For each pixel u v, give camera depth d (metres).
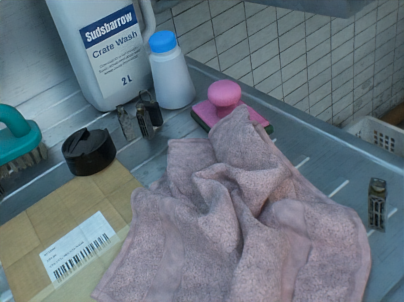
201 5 0.906
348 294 0.337
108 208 0.476
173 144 0.514
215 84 0.525
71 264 0.429
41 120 0.675
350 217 0.377
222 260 0.358
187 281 0.377
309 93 1.244
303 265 0.370
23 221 0.494
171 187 0.440
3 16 0.661
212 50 0.970
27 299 0.412
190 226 0.371
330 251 0.375
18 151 0.555
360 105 1.423
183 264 0.387
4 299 0.424
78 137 0.558
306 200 0.423
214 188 0.405
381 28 1.327
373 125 1.285
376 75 1.411
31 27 0.691
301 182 0.442
